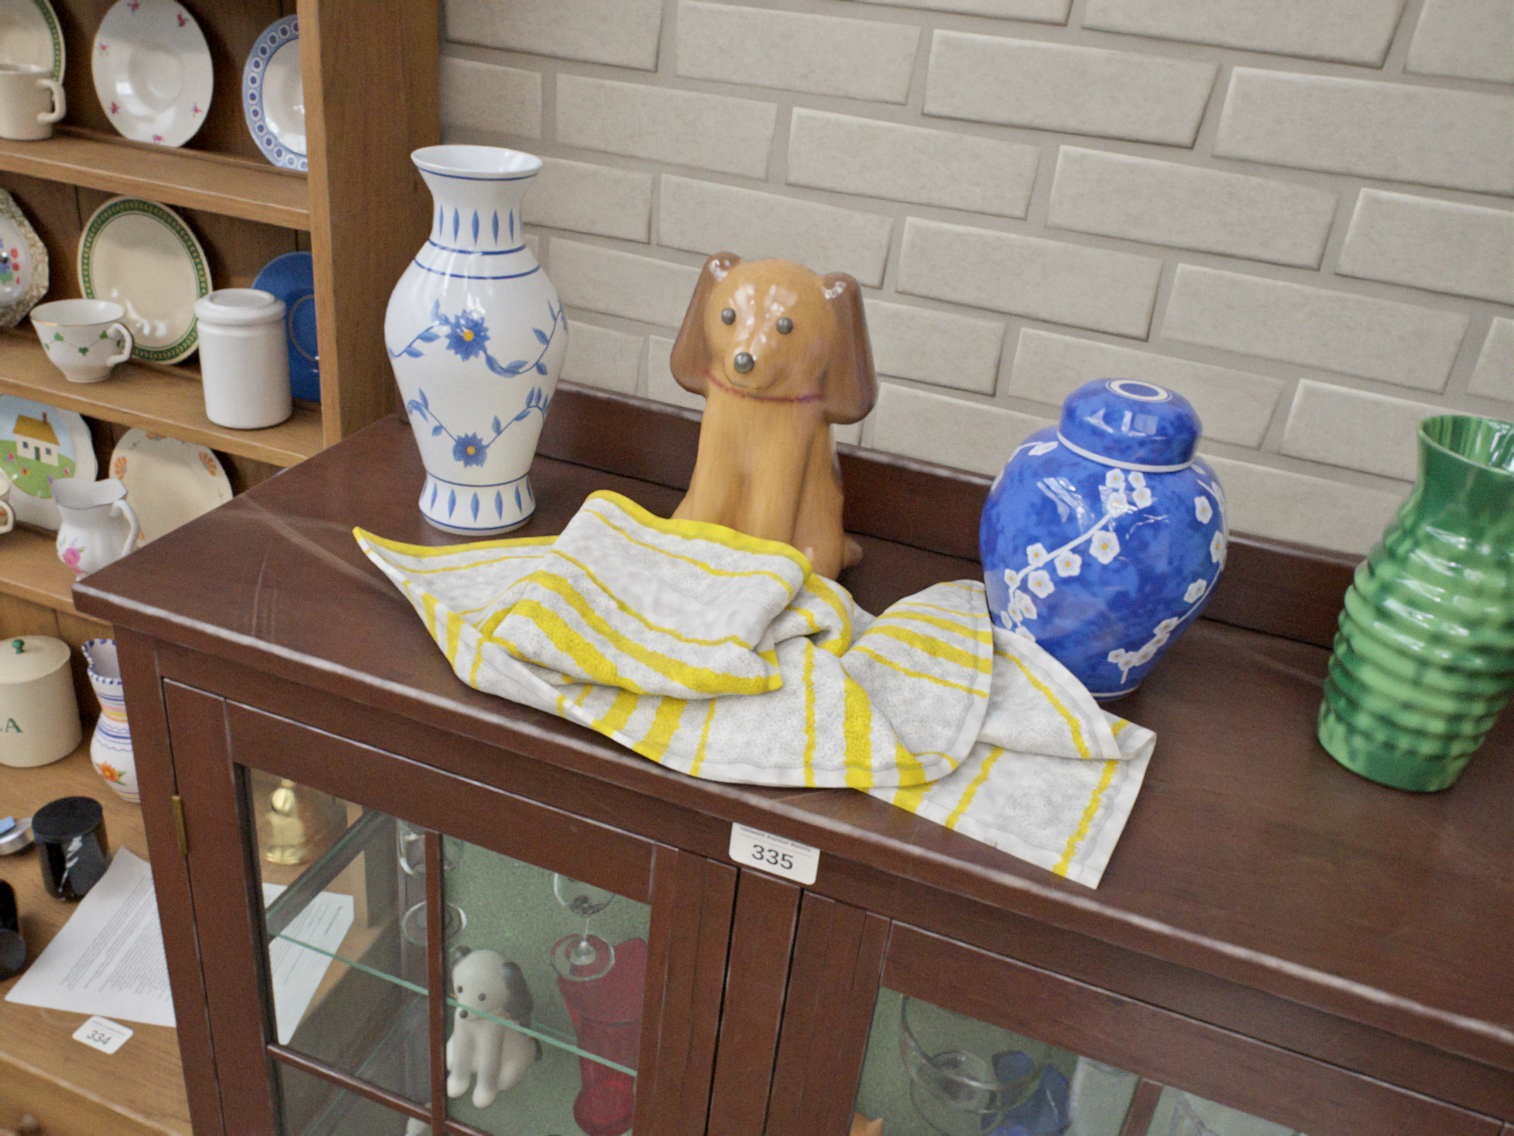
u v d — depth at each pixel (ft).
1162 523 2.266
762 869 2.264
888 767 2.165
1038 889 2.012
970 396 3.581
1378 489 3.288
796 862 2.225
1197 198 3.152
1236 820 2.214
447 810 2.499
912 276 3.488
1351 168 3.004
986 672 2.405
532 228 3.863
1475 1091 1.928
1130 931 1.976
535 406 2.796
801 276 2.423
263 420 3.903
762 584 2.368
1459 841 2.219
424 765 2.473
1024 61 3.162
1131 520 2.264
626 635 2.378
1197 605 2.364
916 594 2.658
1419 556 2.176
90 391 4.068
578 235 3.816
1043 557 2.336
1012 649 2.502
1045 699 2.351
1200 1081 2.108
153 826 2.874
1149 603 2.306
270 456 3.823
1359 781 2.356
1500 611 2.125
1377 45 2.885
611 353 3.936
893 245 3.484
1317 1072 2.017
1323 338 3.184
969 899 2.125
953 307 3.494
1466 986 1.899
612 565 2.511
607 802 2.334
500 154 2.755
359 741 2.520
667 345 3.850
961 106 3.259
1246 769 2.357
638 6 3.455
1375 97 2.928
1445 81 2.874
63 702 5.160
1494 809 2.316
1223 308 3.240
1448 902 2.069
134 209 4.177
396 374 2.765
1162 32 3.028
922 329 3.542
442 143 3.854
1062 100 3.167
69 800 4.548
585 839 2.394
